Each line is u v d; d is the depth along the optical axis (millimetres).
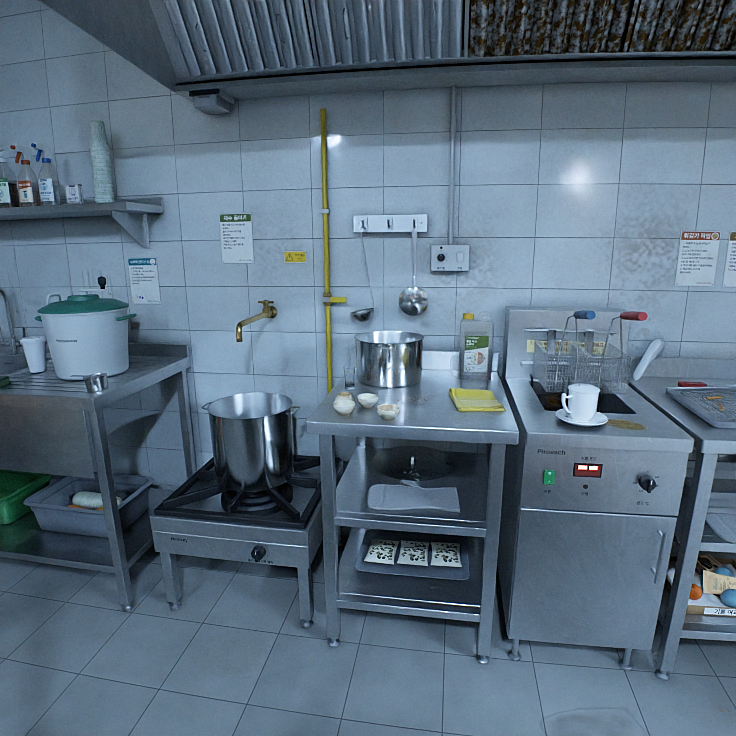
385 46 1662
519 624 1529
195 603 1903
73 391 1717
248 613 1853
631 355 1951
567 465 1381
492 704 1461
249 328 2181
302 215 2026
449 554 1833
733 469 1772
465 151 1869
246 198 2045
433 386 1810
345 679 1559
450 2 1536
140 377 1880
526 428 1386
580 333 1838
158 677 1556
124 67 1991
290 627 1783
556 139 1808
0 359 2294
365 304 2073
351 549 1928
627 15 1498
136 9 1569
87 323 1802
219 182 2046
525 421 1442
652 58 1681
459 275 1984
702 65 1538
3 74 2079
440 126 1861
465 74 1680
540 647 1677
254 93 1875
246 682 1545
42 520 2016
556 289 1938
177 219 2113
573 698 1472
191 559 2180
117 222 1964
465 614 1578
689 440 1292
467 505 1633
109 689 1504
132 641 1704
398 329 2077
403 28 1613
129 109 2031
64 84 2048
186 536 1749
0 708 1416
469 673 1577
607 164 1801
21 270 2296
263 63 1769
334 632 1676
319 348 2152
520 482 1440
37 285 2301
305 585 1736
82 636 1719
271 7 1619
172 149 2044
